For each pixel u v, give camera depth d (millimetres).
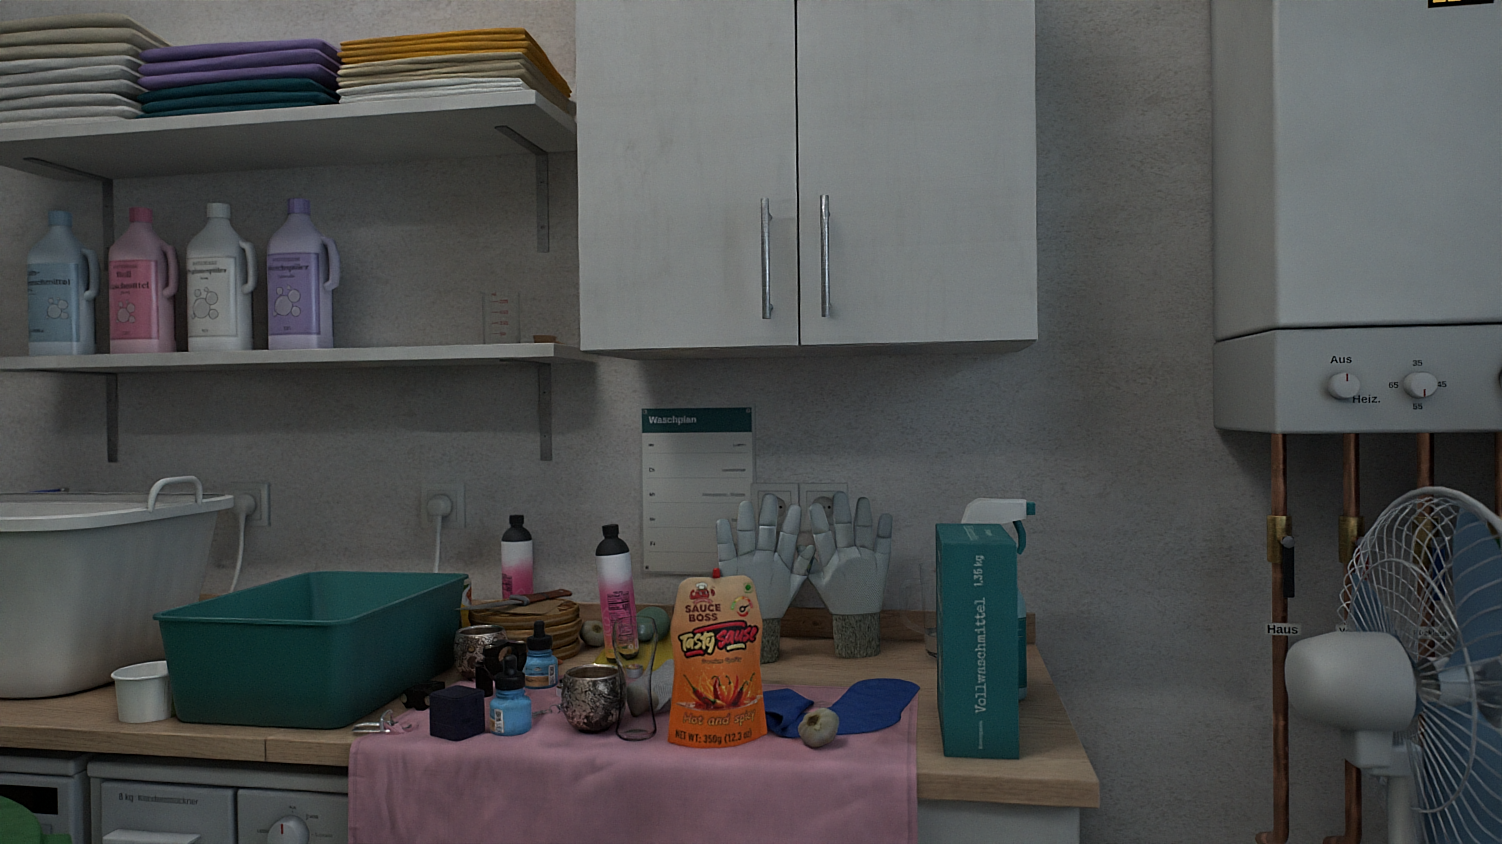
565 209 1810
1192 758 1632
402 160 1858
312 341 1750
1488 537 980
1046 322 1663
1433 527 1468
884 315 1414
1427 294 1290
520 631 1544
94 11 1979
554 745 1174
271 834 1235
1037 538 1671
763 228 1399
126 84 1695
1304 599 1598
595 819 1141
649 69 1470
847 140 1420
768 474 1751
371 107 1572
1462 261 1282
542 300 1821
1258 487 1608
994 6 1381
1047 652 1670
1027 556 1674
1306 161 1313
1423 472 1476
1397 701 1036
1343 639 1075
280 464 1920
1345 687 1046
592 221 1489
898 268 1410
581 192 1492
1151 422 1636
